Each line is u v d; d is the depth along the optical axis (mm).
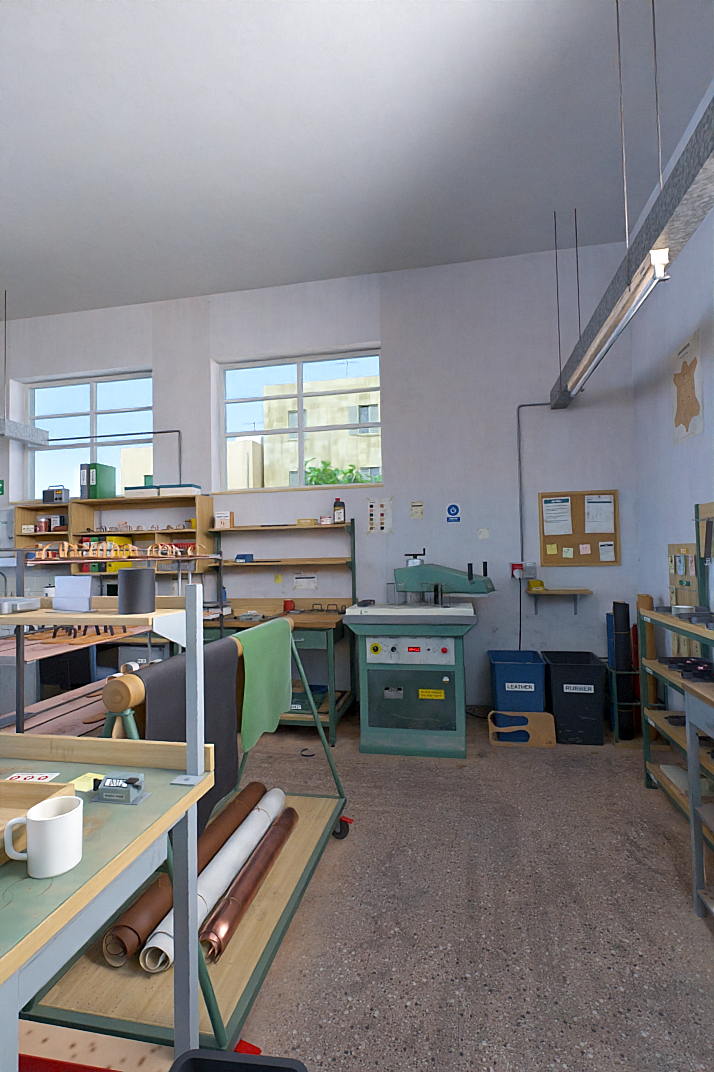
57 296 4693
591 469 4028
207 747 1212
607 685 3910
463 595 3652
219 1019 1254
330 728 3568
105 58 2467
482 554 4171
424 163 3179
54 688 4417
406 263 4278
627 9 2293
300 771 3181
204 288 4608
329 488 4425
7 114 2765
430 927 1839
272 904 1746
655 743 3417
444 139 2996
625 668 3474
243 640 2002
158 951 1495
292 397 4734
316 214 3635
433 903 1964
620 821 2522
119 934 1487
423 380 4309
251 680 2039
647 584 3791
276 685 2310
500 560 4142
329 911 1932
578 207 3620
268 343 4592
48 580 4956
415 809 2682
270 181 3304
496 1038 1416
